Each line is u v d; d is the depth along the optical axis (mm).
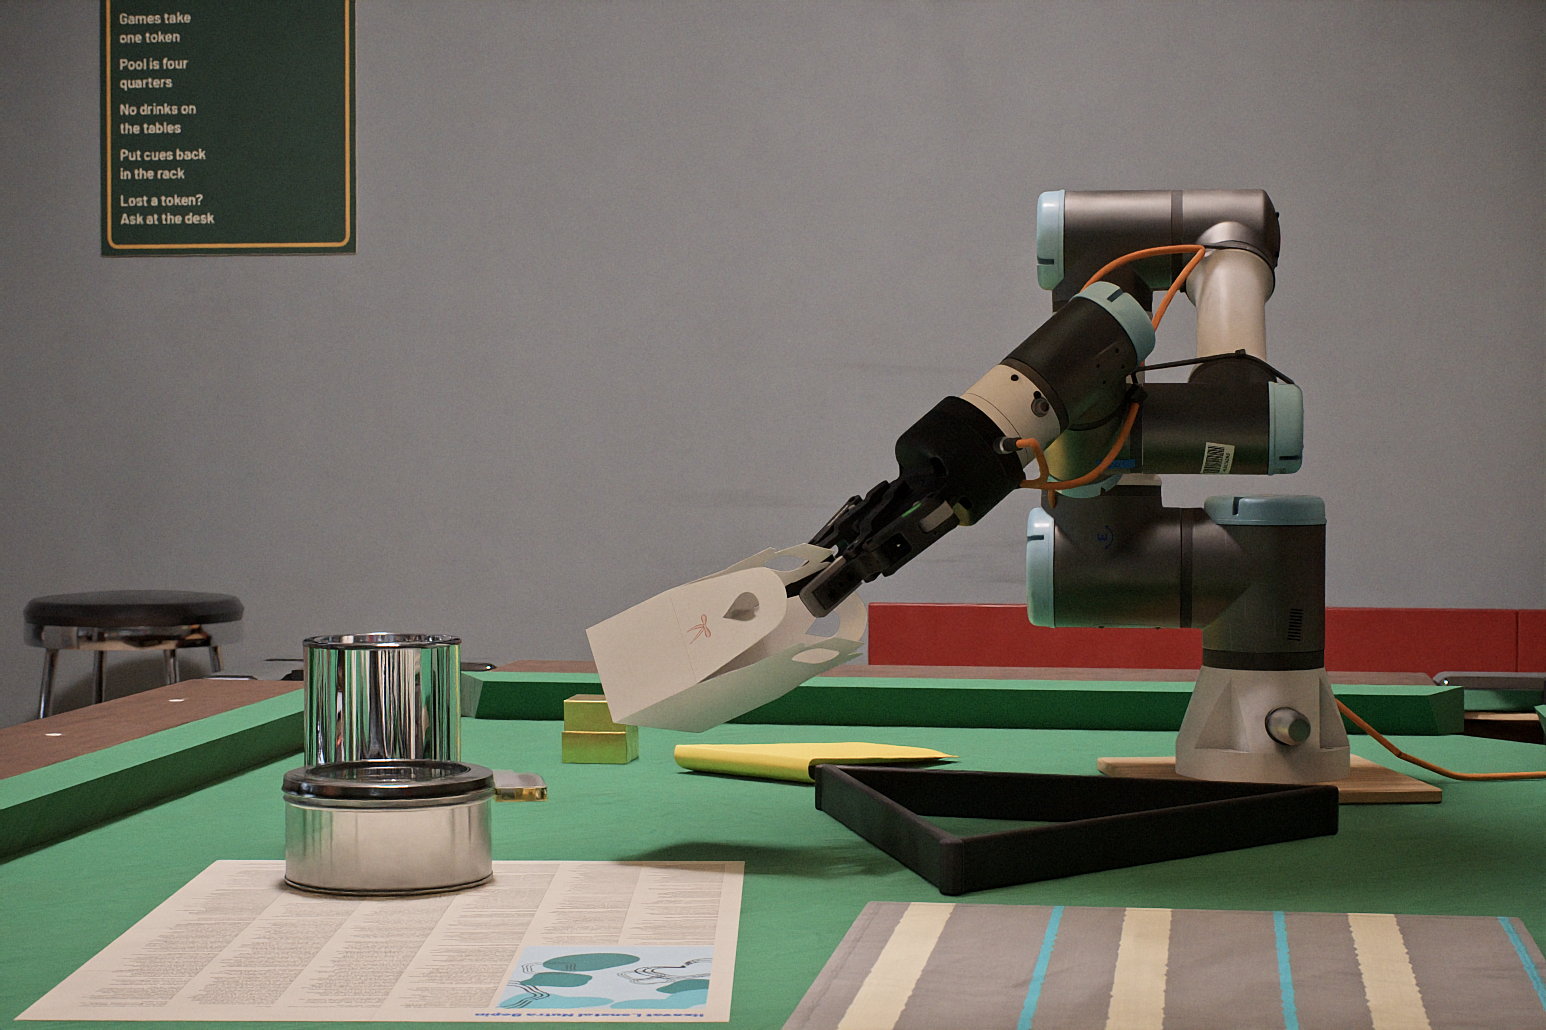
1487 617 4226
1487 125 4362
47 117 4722
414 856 1603
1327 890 1623
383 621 4661
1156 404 1897
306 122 4648
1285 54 4406
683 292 4565
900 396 4517
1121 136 4449
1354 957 1419
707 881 1653
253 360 4681
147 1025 1264
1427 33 4372
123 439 4720
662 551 4585
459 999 1320
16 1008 1299
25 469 4749
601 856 1748
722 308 4557
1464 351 4379
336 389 4660
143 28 4686
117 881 1651
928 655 4358
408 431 4644
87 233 4718
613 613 4601
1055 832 1661
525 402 4612
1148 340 1851
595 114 4578
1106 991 1336
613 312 4584
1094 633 4318
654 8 4557
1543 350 4361
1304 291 4414
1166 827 1727
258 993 1333
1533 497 4371
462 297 4622
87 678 4744
